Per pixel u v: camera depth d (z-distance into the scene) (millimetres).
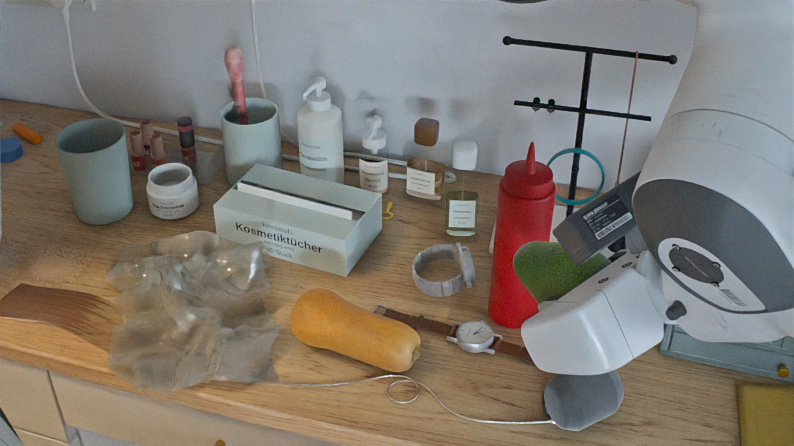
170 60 1269
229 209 1067
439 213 1149
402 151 1249
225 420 922
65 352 946
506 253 930
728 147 471
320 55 1200
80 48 1301
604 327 620
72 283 1036
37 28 1302
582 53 1098
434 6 1118
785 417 875
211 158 1247
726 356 923
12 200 1167
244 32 1212
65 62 1323
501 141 1198
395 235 1113
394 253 1085
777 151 469
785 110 477
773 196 463
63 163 1078
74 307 1002
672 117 509
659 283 653
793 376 910
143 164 1213
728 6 499
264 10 1185
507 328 984
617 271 683
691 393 906
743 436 857
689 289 522
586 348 623
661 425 873
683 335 926
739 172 465
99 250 1085
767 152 468
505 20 1102
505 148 1202
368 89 1209
